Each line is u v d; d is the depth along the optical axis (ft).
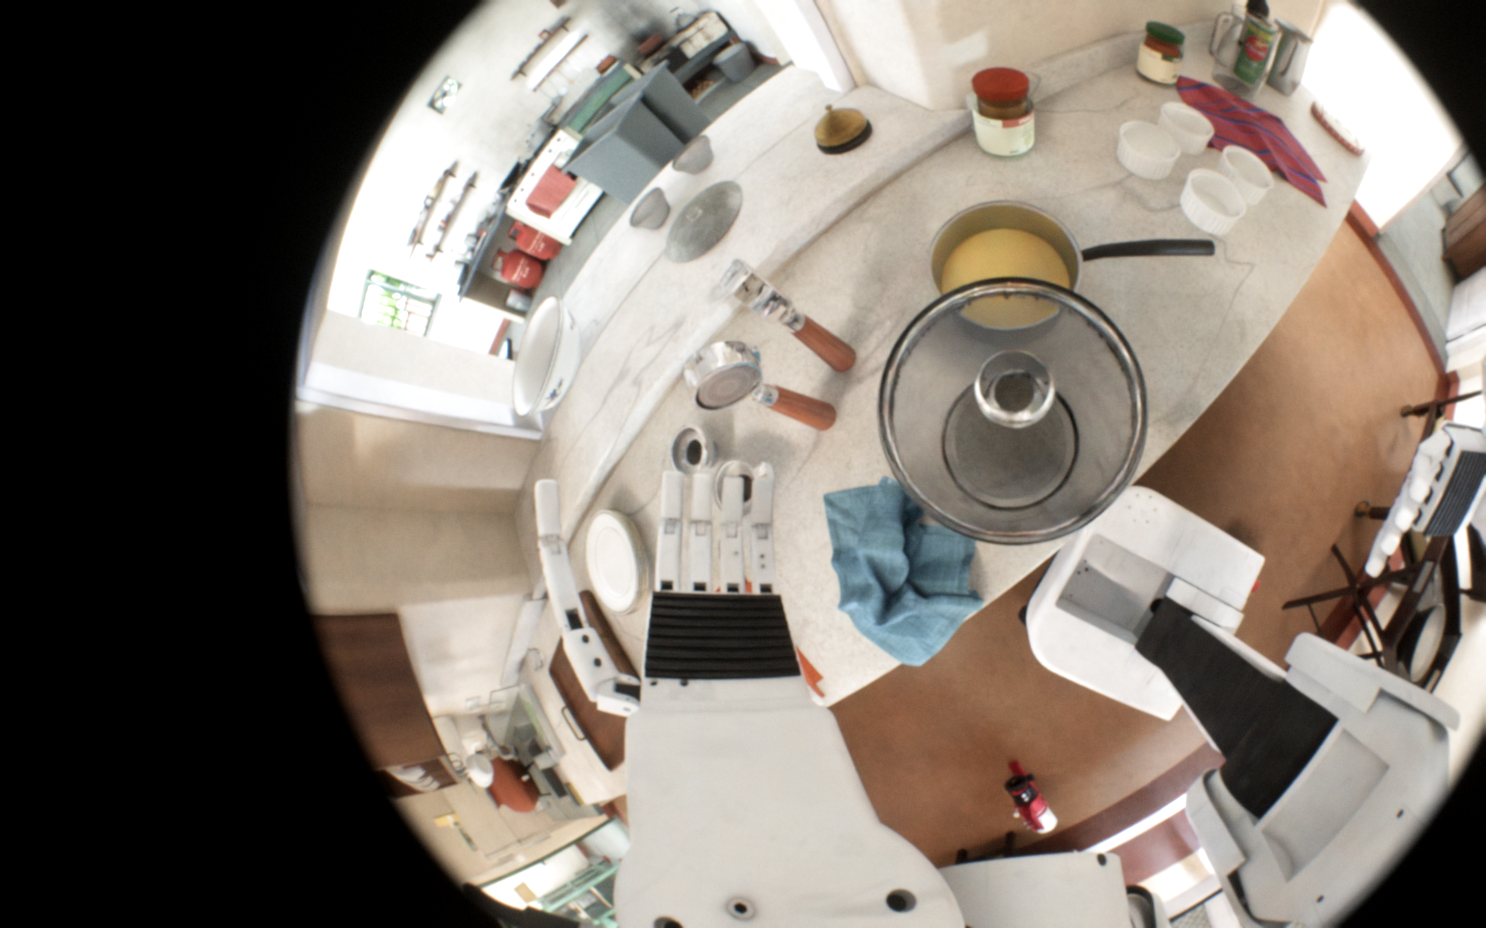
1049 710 3.824
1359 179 0.866
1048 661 2.772
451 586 1.088
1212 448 3.673
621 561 1.609
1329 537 3.106
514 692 2.335
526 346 1.623
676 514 0.687
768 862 0.165
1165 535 2.656
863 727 4.288
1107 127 1.315
